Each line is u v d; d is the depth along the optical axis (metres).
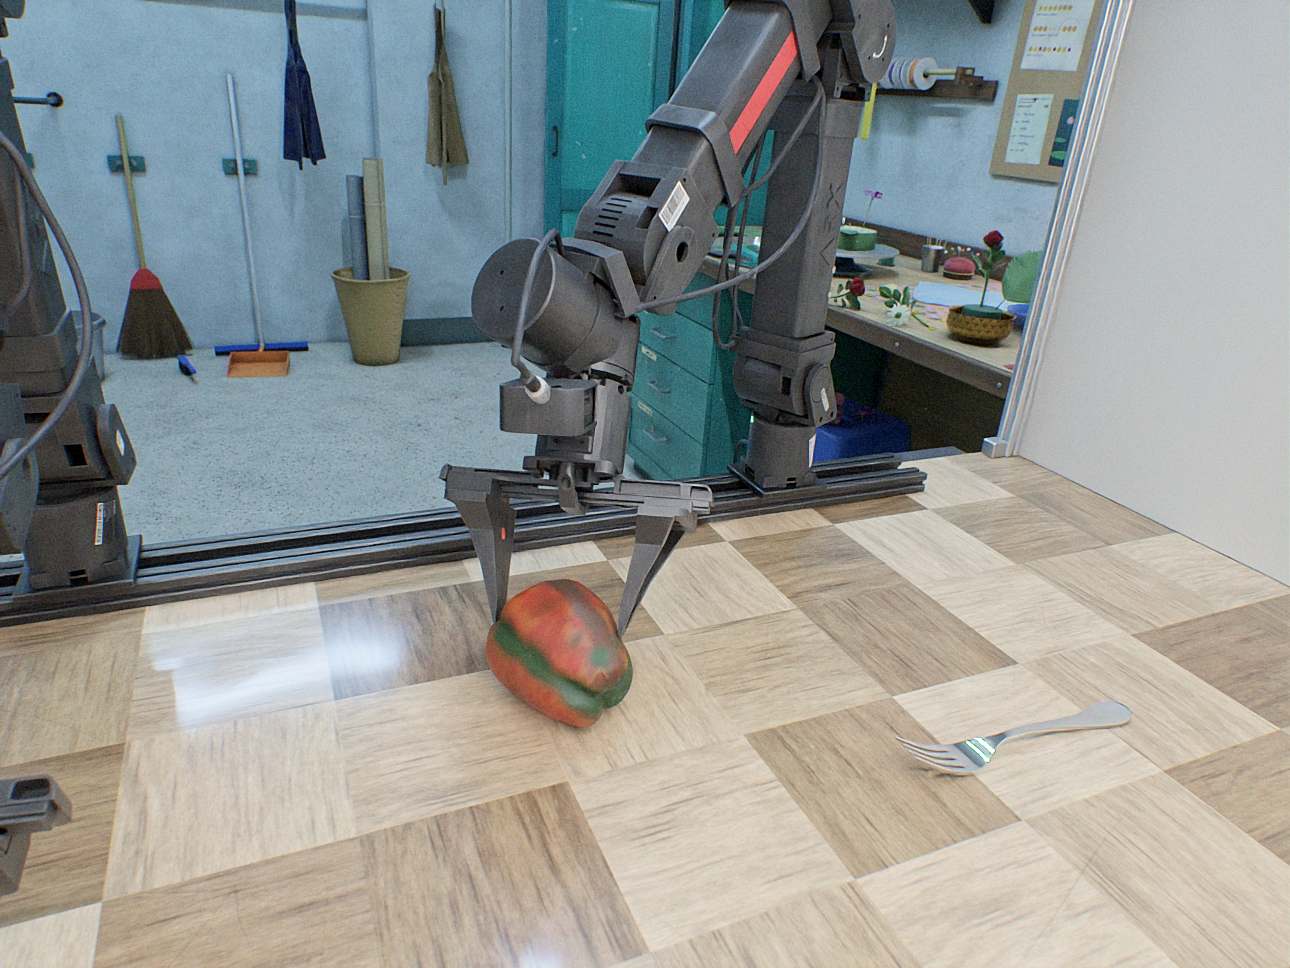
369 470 3.016
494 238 4.423
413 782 0.467
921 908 0.412
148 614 0.595
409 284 4.338
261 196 4.054
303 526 0.681
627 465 3.194
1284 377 0.715
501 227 4.415
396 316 4.055
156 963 0.364
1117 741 0.533
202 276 4.084
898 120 2.578
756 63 0.559
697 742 0.509
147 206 3.883
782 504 0.801
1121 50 0.810
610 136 4.054
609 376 0.540
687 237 0.541
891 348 1.702
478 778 0.472
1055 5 2.049
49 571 0.569
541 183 4.411
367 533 0.688
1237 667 0.615
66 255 0.413
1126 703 0.569
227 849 0.419
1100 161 0.846
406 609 0.619
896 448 2.270
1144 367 0.828
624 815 0.454
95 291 3.929
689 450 2.656
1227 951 0.401
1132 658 0.617
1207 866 0.446
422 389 3.845
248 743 0.486
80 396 0.519
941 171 2.448
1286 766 0.521
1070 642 0.632
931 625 0.642
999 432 0.976
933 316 1.834
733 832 0.448
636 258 0.529
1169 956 0.396
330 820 0.440
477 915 0.394
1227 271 0.747
